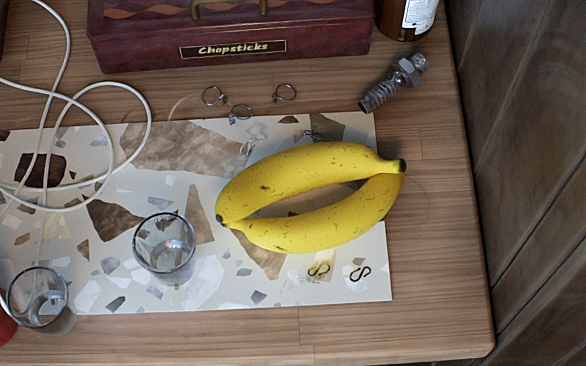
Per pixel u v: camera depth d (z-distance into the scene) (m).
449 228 0.724
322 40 0.765
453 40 0.803
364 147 0.712
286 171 0.706
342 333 0.687
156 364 0.678
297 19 0.734
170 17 0.736
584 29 0.456
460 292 0.700
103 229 0.722
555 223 0.529
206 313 0.694
